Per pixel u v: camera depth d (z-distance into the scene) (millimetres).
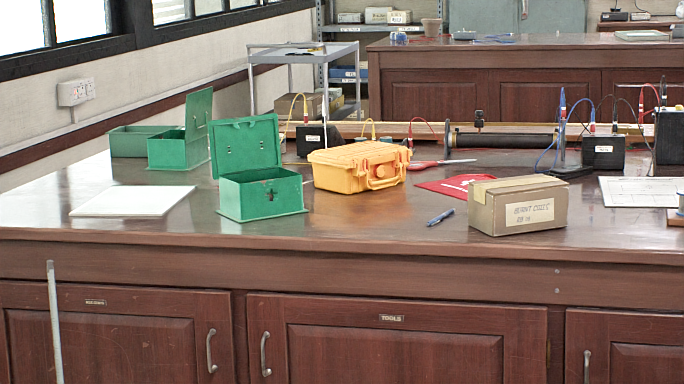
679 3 7306
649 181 2560
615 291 2071
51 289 961
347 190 2528
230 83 6245
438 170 2771
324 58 5835
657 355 2064
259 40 6762
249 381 2309
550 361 2139
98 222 2356
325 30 7851
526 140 2864
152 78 5239
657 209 2313
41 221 2381
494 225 2131
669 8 7638
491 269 2120
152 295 2297
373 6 8138
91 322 2346
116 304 2322
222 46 6142
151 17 5184
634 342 2071
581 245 2065
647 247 2038
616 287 2068
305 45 5783
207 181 2730
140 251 2297
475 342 2147
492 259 2115
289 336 2246
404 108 5814
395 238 2154
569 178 2632
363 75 7875
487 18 7470
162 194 2575
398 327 2178
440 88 5744
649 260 2023
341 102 6542
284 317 2234
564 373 2119
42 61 4237
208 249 2258
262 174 2446
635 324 2061
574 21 7335
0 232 2346
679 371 2059
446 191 2517
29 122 4166
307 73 7807
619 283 2065
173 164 2877
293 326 2239
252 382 2284
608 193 2456
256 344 2263
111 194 2592
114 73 4848
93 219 2384
